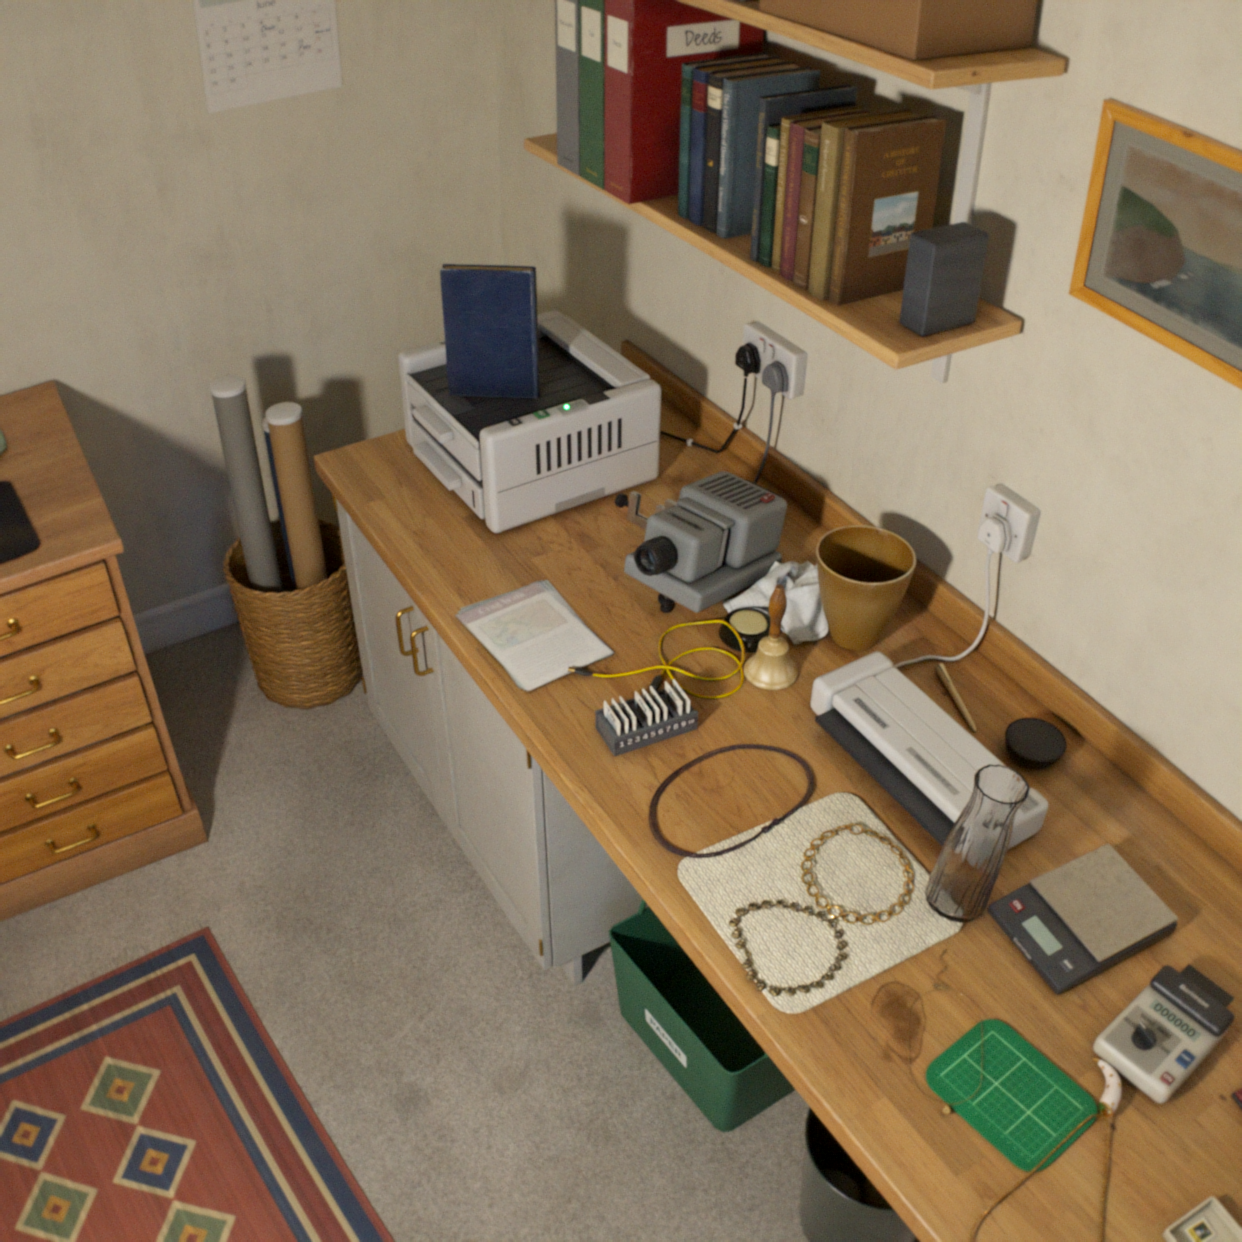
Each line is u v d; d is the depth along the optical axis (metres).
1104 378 1.543
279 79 2.452
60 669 2.160
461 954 2.388
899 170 1.555
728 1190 2.007
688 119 1.771
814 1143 1.927
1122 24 1.312
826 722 1.753
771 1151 2.064
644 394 2.148
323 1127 2.083
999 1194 1.233
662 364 2.516
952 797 1.599
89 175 2.355
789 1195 1.998
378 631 2.502
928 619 1.984
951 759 1.651
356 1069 2.182
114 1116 2.074
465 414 2.140
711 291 2.272
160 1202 1.950
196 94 2.380
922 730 1.694
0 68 2.134
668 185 1.935
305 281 2.758
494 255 2.983
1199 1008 1.352
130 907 2.451
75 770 2.297
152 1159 2.013
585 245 2.625
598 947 2.406
